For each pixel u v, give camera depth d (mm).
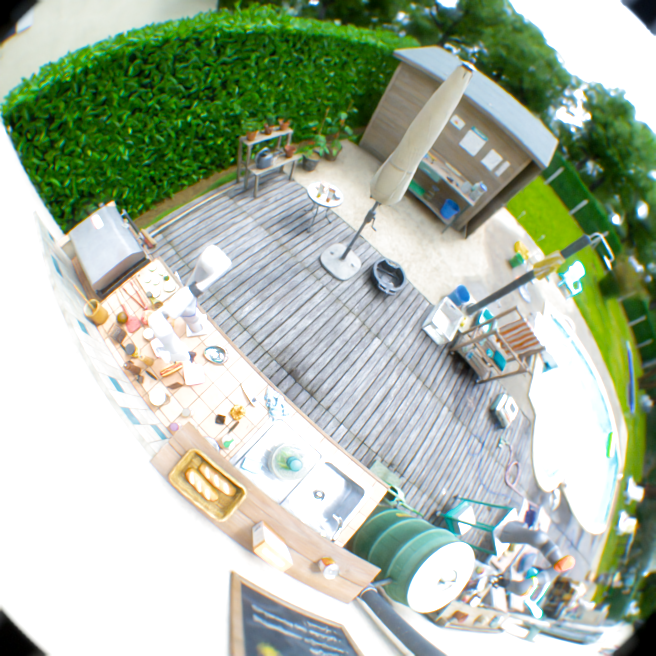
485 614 812
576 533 2736
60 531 163
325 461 1350
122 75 953
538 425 3174
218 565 485
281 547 663
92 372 790
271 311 2532
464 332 3056
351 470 1374
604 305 7272
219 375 1347
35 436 263
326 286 2833
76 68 538
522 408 3207
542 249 5633
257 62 1874
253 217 2873
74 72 554
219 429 1244
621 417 5173
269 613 383
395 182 1733
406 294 3159
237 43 1476
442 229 3987
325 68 2530
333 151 3402
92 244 1204
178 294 797
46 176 1019
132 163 1826
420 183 4003
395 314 2991
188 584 321
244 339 2351
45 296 683
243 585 454
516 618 1331
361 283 2995
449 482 2435
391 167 1671
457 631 691
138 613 147
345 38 2077
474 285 3732
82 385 643
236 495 778
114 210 1371
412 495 2270
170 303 791
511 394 3214
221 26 1126
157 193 2418
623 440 4879
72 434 410
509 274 4306
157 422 1092
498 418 2912
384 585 925
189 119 1884
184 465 750
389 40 2560
